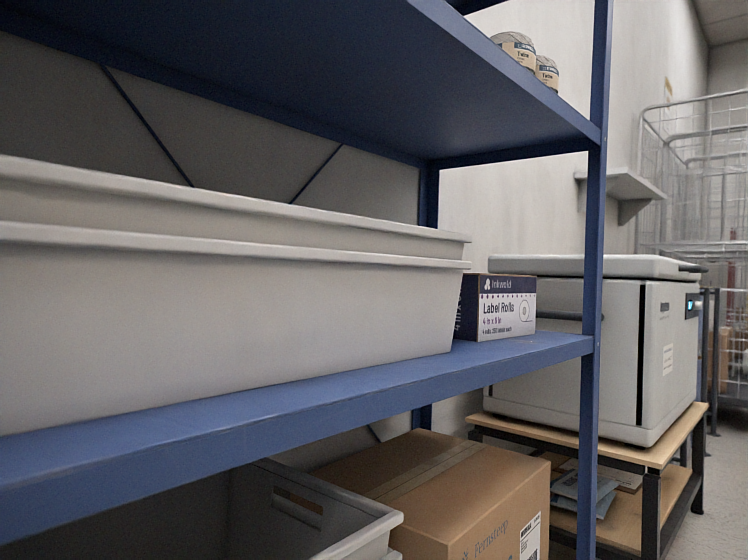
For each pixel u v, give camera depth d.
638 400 1.139
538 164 1.827
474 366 0.612
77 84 0.654
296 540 0.666
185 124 0.768
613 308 1.175
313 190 0.975
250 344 0.445
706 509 1.663
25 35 0.601
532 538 0.916
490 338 0.870
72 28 0.629
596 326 0.979
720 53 4.873
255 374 0.453
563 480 1.357
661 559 1.135
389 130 1.013
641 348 1.136
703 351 2.197
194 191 0.382
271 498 0.705
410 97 0.823
